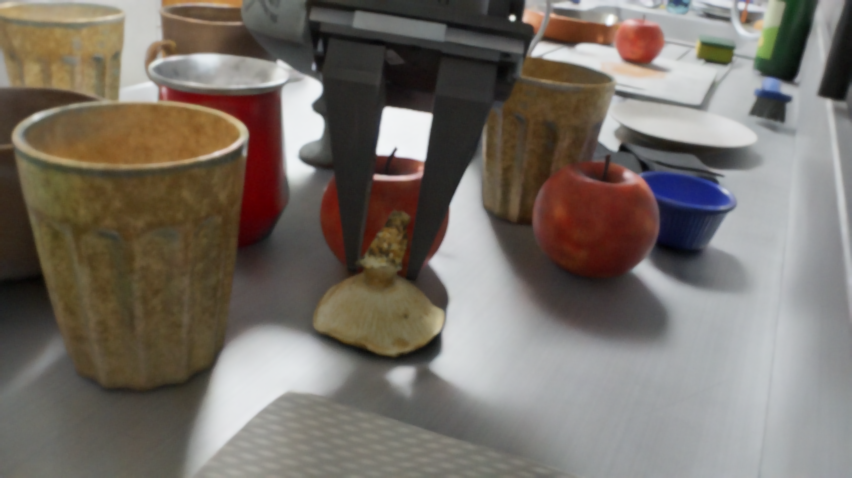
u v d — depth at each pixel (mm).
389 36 318
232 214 298
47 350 313
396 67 340
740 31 1417
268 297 377
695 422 320
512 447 292
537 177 484
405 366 335
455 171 330
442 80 319
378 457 269
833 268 263
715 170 674
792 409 259
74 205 250
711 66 1269
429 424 300
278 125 410
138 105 317
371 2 320
